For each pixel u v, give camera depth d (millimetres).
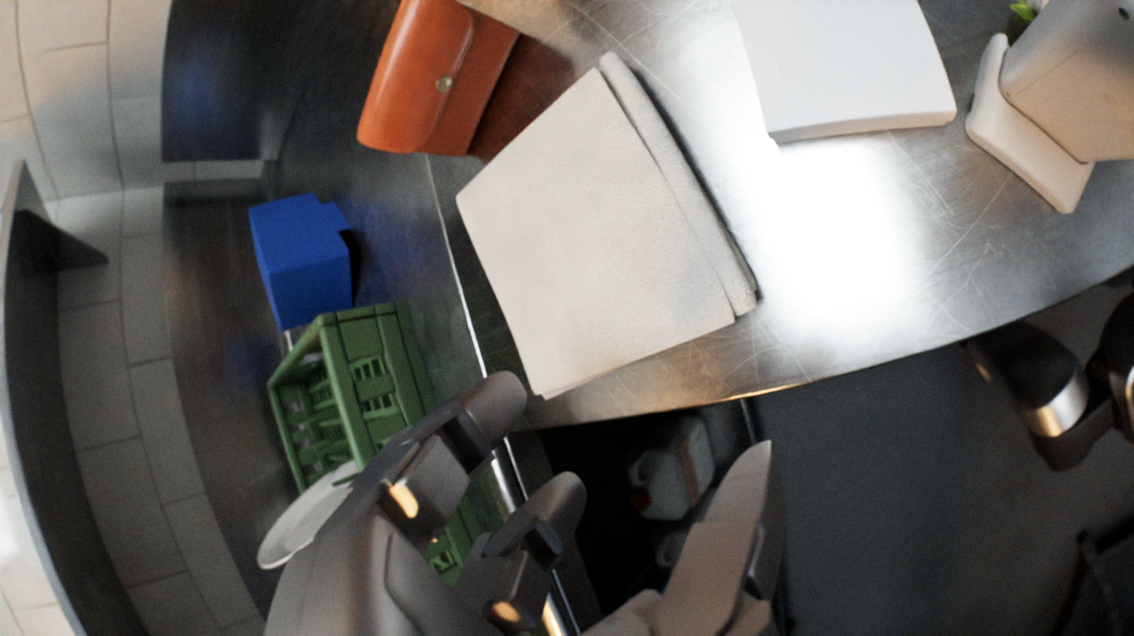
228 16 357
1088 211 55
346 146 469
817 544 910
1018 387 211
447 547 347
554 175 226
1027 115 64
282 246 415
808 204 159
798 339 172
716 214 183
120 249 531
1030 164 72
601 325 220
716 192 188
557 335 243
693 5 171
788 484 970
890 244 136
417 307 387
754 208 177
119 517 400
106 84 296
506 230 258
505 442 328
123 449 458
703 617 51
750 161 173
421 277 374
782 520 75
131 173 519
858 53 109
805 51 124
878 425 791
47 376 302
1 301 163
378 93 213
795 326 172
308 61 543
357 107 439
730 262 170
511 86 265
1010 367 233
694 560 63
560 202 227
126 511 418
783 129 140
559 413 282
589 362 229
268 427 717
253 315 754
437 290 359
